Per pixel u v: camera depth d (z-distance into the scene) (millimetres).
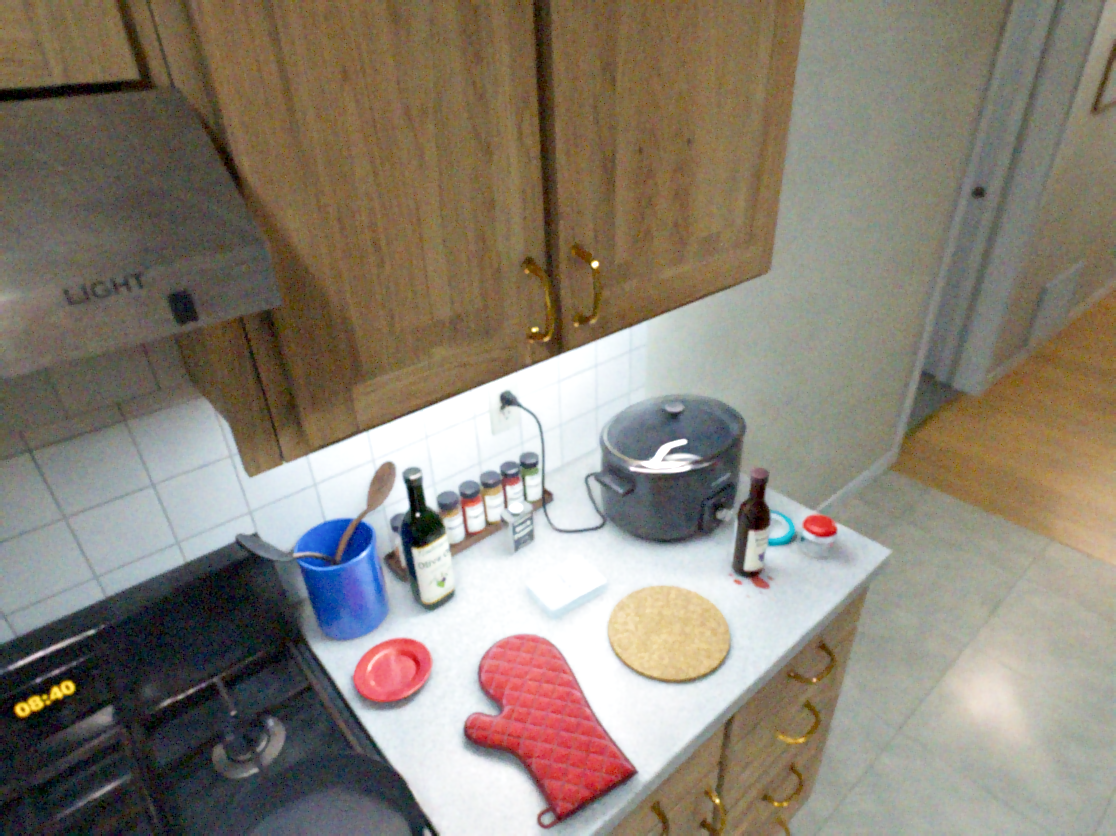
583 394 1496
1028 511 2753
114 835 877
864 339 2385
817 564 1237
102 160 483
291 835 821
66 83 498
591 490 1454
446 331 809
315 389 720
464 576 1240
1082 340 4122
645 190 935
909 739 1913
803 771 1513
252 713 1027
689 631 1101
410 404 809
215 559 1026
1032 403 3494
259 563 1042
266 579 1056
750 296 1803
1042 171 3017
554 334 950
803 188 1777
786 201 1748
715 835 1140
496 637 1115
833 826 1716
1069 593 2365
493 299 837
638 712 986
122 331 467
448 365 824
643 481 1217
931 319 2709
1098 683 2050
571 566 1220
